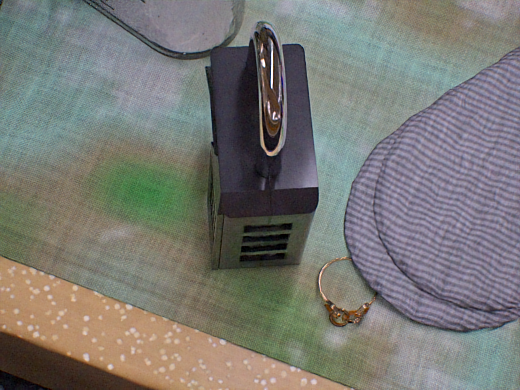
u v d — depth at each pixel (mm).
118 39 467
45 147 452
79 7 470
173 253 442
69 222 444
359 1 477
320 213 450
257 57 365
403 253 439
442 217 445
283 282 441
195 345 434
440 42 474
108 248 442
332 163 456
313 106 463
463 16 477
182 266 441
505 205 447
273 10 474
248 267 439
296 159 392
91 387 467
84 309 436
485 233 444
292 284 441
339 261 445
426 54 472
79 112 457
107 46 466
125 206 447
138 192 449
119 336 434
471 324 437
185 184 451
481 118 457
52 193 447
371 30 474
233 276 441
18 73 461
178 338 435
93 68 463
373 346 436
